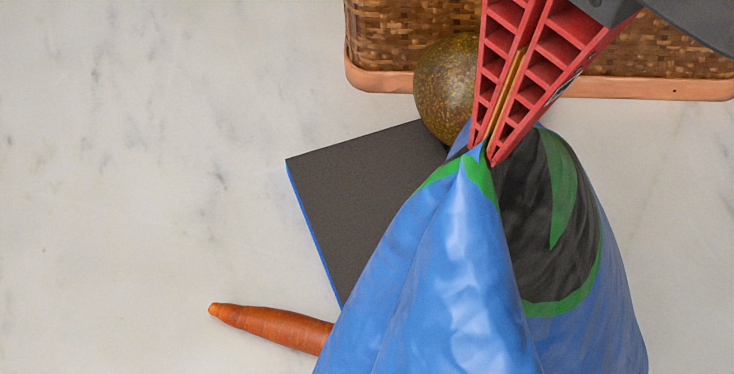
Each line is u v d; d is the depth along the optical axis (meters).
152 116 1.063
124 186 1.031
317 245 0.988
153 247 1.003
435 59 0.975
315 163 1.018
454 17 1.003
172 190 1.027
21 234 1.012
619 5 0.481
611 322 0.699
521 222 0.592
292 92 1.069
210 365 0.953
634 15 0.501
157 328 0.969
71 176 1.037
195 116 1.061
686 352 0.944
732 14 0.451
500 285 0.548
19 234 1.012
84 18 1.116
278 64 1.084
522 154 0.575
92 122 1.062
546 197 0.597
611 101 1.054
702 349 0.945
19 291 0.988
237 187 1.027
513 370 0.546
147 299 0.981
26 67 1.092
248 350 0.958
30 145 1.053
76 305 0.980
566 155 0.623
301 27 1.102
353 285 0.965
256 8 1.114
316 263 0.991
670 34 1.003
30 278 0.993
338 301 0.970
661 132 1.038
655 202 1.007
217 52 1.092
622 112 1.049
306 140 1.046
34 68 1.092
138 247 1.003
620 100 1.055
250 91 1.071
